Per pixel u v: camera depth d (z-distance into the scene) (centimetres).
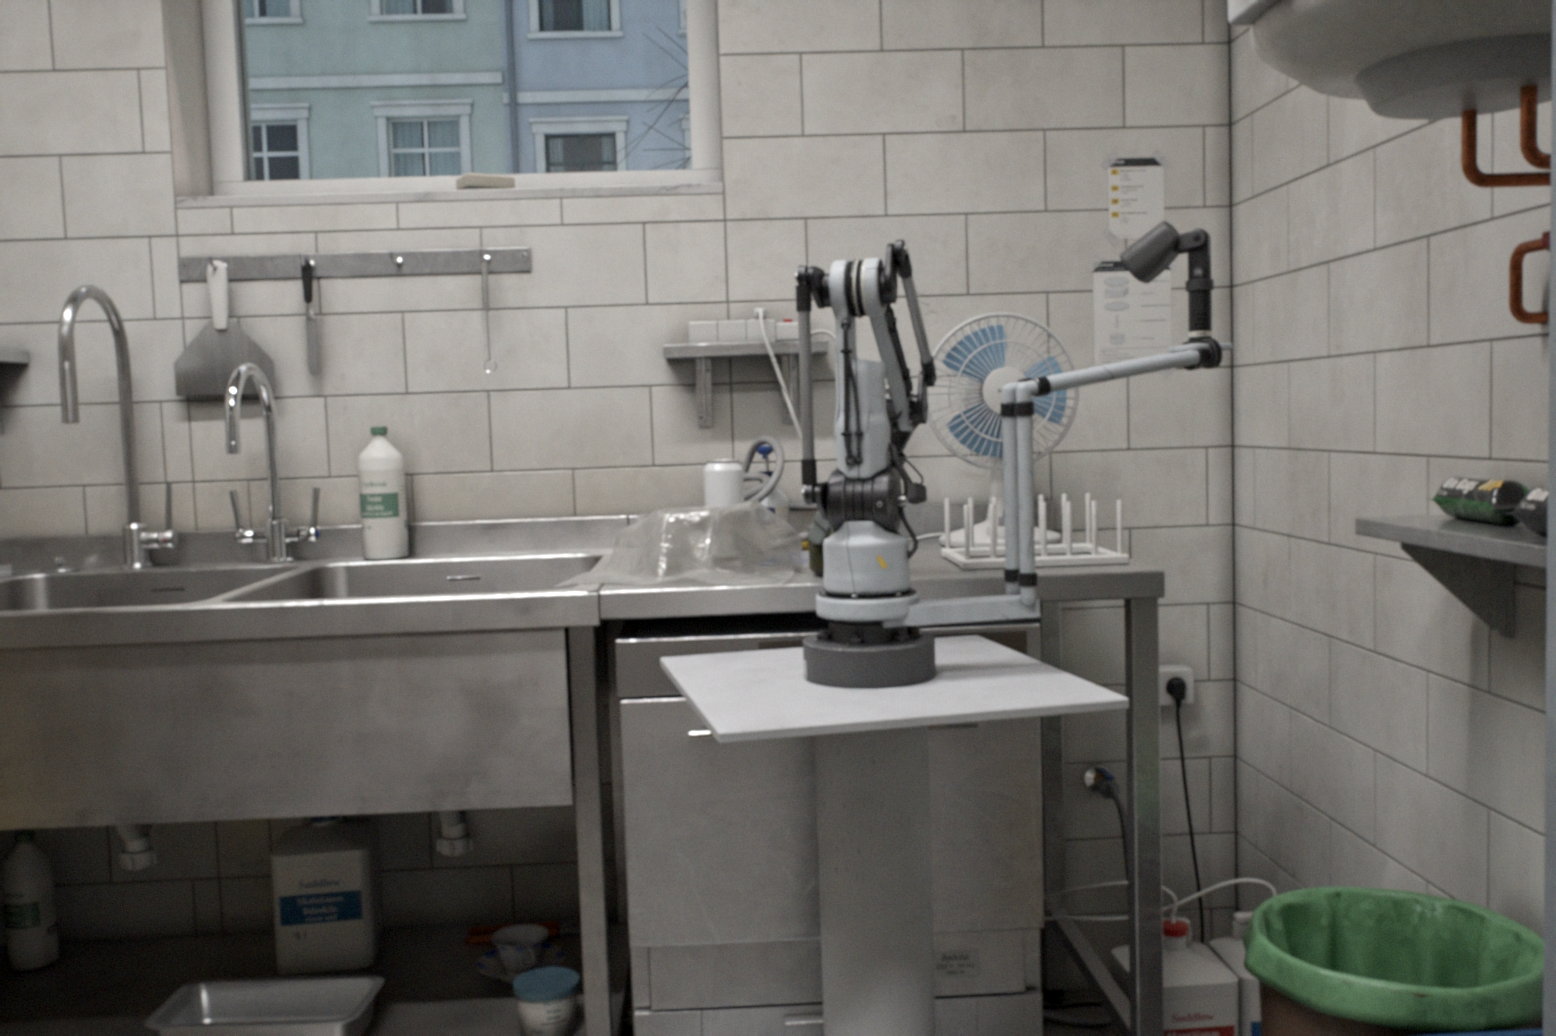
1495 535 144.2
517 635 186.3
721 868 189.2
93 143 241.5
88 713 184.8
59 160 241.6
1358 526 170.8
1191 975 213.0
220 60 259.6
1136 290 250.6
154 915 252.1
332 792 186.9
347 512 248.0
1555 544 85.3
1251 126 239.5
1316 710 221.5
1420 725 188.2
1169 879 259.2
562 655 186.8
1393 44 122.0
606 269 246.6
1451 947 168.0
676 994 191.8
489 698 186.8
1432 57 123.2
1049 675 156.2
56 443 245.1
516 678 186.7
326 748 186.4
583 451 248.9
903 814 154.7
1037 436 251.9
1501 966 160.9
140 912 252.0
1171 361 161.3
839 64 245.6
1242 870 256.5
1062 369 251.2
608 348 247.7
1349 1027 148.3
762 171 246.4
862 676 151.8
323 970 230.5
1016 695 145.9
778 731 134.5
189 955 240.8
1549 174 135.6
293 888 228.7
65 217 242.3
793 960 192.1
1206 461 253.7
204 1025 197.2
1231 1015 212.4
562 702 187.2
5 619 182.9
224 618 184.0
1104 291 250.4
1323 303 213.6
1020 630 188.4
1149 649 192.3
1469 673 175.3
